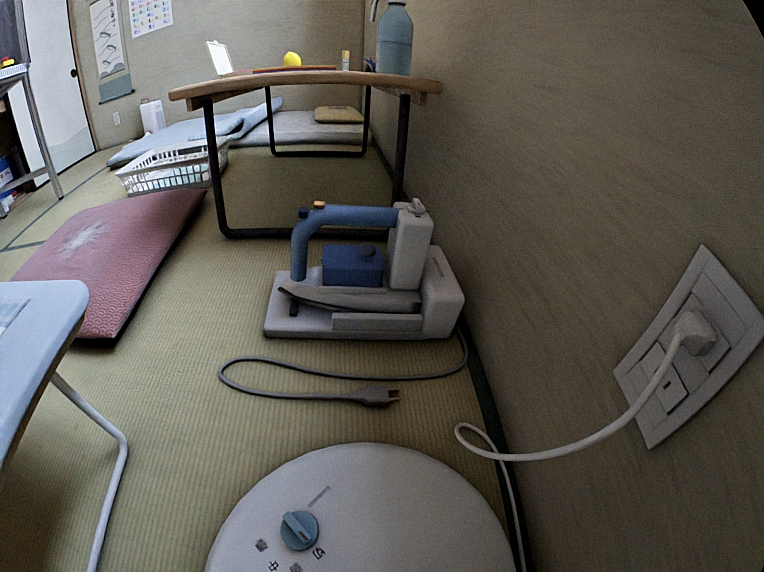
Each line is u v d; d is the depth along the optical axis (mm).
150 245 566
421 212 363
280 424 348
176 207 696
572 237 213
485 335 402
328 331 435
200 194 780
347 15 1560
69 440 295
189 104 465
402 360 418
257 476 298
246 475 298
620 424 92
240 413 357
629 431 126
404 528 214
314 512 233
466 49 367
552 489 204
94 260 522
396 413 357
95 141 2105
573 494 172
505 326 346
